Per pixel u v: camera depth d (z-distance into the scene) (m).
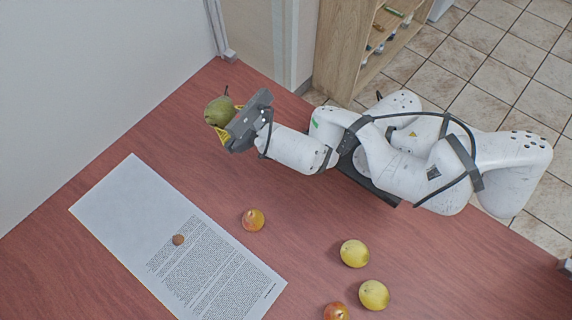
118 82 1.024
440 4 2.503
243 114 0.663
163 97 1.224
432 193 0.564
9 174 0.904
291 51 1.852
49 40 0.793
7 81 0.769
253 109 0.675
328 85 2.224
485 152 0.526
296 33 1.770
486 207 0.619
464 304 0.910
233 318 0.897
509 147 0.531
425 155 0.688
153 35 1.030
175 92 1.249
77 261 0.967
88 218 1.026
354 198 1.053
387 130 0.721
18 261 0.967
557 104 2.290
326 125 0.677
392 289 0.929
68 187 1.074
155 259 0.969
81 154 1.066
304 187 1.071
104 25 0.883
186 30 1.129
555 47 2.536
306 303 0.913
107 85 0.998
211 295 0.923
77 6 0.801
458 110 2.271
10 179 0.915
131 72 1.042
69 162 1.045
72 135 0.998
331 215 1.028
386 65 2.457
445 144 0.550
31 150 0.917
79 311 0.906
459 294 0.922
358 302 0.914
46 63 0.818
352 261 0.897
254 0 1.762
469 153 0.528
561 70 2.430
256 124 0.697
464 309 0.905
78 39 0.848
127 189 1.070
